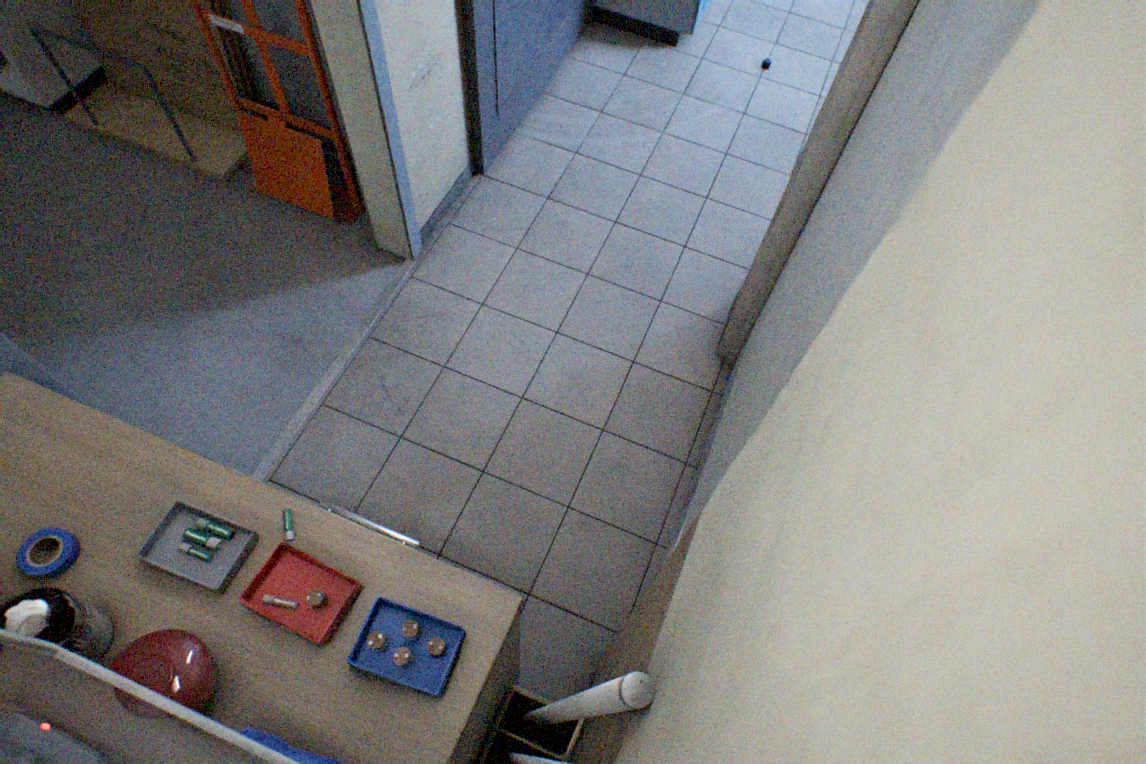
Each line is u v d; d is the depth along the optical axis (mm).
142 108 2478
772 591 306
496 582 1773
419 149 2035
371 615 890
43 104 2393
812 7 3150
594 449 1980
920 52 919
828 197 1341
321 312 2145
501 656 958
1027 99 229
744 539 424
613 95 2748
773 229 1668
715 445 1670
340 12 1550
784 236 1672
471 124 2294
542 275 2275
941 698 139
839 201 1150
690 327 2211
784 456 402
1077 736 101
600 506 1893
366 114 1788
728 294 2288
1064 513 123
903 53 1081
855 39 1329
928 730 139
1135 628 98
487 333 2148
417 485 1888
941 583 158
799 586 268
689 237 2405
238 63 2270
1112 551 108
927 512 180
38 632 769
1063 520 123
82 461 990
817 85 2870
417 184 2107
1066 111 193
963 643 139
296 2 1717
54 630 778
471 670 887
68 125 2466
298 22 2079
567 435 1993
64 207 2282
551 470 1936
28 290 2113
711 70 2870
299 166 2182
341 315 2145
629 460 1967
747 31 3023
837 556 237
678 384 2103
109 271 2168
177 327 2084
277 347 2073
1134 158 148
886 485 218
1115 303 133
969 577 147
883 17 1190
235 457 1892
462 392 2039
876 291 335
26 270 2149
